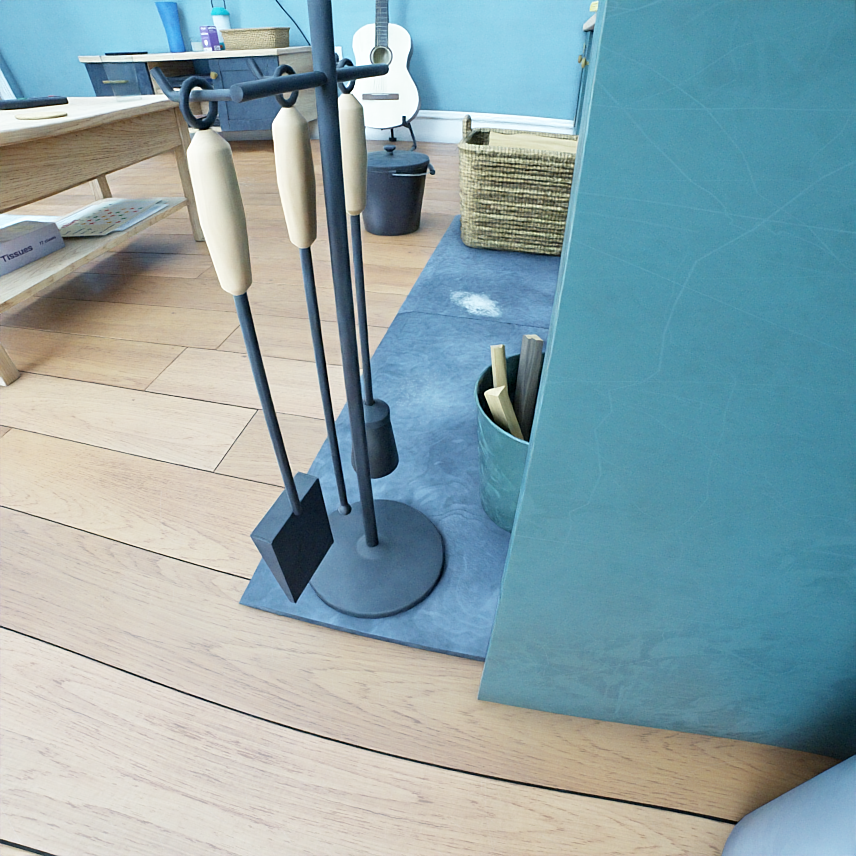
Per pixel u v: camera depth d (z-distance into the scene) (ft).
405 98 7.161
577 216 0.558
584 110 0.541
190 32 7.892
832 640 0.996
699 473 0.768
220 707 1.544
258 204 5.610
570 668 1.307
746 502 0.785
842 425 0.649
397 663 1.697
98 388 2.875
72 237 3.723
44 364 3.078
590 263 0.592
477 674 1.671
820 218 0.489
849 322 0.554
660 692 1.317
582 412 0.742
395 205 4.470
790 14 0.391
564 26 6.867
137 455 2.445
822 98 0.423
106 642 1.685
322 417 2.685
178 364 3.061
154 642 1.701
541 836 1.286
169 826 1.275
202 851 1.236
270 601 1.820
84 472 2.335
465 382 2.870
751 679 1.178
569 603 1.087
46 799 1.312
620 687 1.337
